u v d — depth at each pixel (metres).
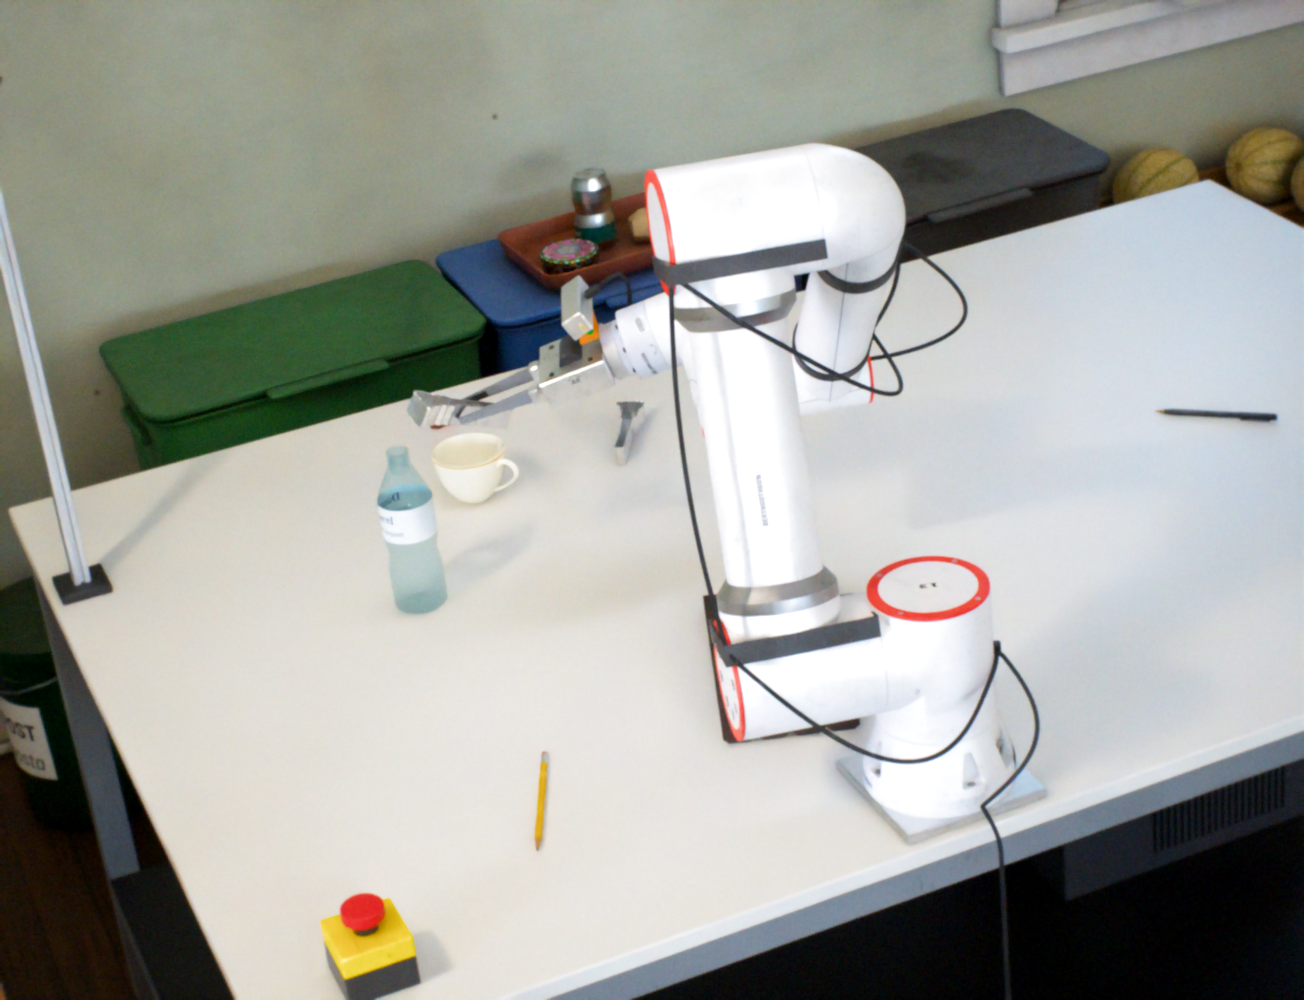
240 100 4.015
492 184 4.237
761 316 2.368
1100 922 3.222
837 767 2.607
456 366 3.881
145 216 4.028
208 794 2.685
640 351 2.802
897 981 3.162
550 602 2.960
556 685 2.802
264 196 4.092
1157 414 3.214
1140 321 3.453
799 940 3.251
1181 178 4.564
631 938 2.403
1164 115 4.702
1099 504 3.030
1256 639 2.741
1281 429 3.147
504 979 2.369
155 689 2.880
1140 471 3.090
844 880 2.453
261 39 3.990
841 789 2.578
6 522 4.136
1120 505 3.023
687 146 4.349
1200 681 2.682
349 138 4.109
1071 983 3.126
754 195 2.349
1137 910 3.235
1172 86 4.684
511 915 2.452
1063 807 2.528
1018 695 2.694
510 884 2.495
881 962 3.197
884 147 4.334
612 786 2.623
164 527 3.218
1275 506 2.984
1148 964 3.142
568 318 2.776
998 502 3.059
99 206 3.993
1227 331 3.399
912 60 4.453
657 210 2.375
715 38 4.291
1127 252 3.655
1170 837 3.294
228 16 3.956
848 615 2.446
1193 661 2.716
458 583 3.020
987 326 3.488
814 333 2.627
